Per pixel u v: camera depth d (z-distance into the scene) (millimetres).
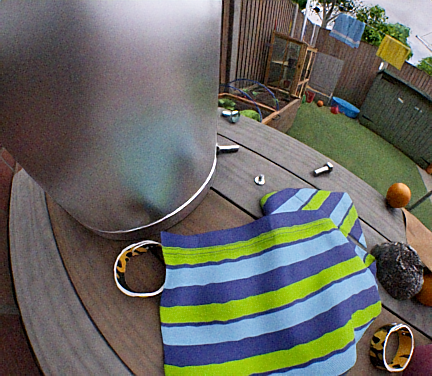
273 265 139
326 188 222
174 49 64
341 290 104
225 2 799
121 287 118
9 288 97
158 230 168
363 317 89
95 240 164
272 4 1100
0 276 93
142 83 65
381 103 1901
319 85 3172
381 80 1648
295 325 100
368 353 74
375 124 2234
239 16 959
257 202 205
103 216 120
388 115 1911
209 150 162
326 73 2850
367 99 2290
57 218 176
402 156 1933
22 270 117
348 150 1769
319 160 265
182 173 135
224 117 345
